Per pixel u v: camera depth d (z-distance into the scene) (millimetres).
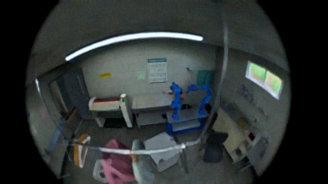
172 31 1005
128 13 373
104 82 2296
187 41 2115
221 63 2232
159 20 596
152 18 536
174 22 644
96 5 156
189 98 3005
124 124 2667
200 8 277
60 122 1198
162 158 988
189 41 2119
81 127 2199
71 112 2833
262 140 468
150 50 2125
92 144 1724
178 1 249
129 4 258
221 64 2242
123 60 2128
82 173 687
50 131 605
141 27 802
